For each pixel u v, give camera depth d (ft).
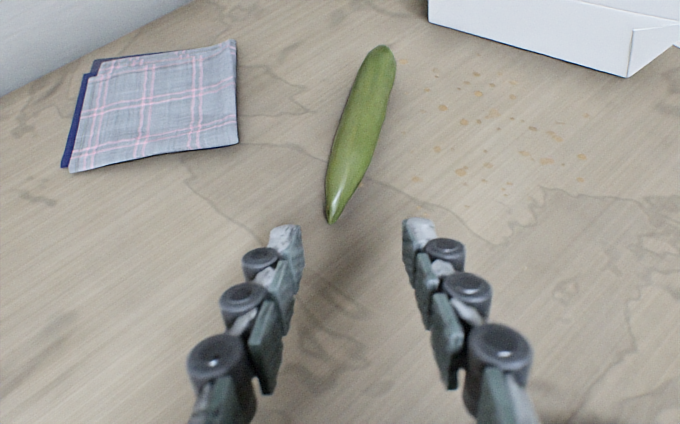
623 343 0.751
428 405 0.716
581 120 1.010
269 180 0.967
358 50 1.174
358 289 0.826
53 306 0.839
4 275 0.878
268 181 0.966
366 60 0.975
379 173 0.962
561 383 0.724
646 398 0.706
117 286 0.854
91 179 0.993
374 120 0.904
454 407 0.713
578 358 0.742
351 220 0.904
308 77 1.130
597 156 0.956
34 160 1.031
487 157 0.969
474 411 0.301
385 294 0.818
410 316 0.794
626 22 0.923
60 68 1.197
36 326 0.820
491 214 0.895
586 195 0.907
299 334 0.787
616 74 1.065
